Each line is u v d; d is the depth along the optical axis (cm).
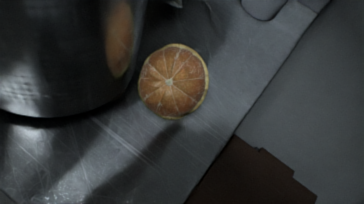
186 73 20.5
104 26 15.2
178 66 20.6
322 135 58.0
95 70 18.3
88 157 22.5
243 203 57.5
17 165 20.9
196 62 20.9
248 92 29.8
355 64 43.7
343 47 43.0
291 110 58.3
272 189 60.6
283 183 61.9
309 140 61.3
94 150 22.8
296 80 52.4
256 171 61.7
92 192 21.3
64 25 13.6
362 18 38.7
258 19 36.1
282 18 37.5
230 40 33.0
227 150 62.5
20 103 19.6
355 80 45.5
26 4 11.9
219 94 28.7
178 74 20.8
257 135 71.2
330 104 51.6
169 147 24.6
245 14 36.0
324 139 58.5
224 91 29.1
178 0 31.3
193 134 25.8
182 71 20.6
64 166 21.7
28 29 13.2
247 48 33.0
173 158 24.2
